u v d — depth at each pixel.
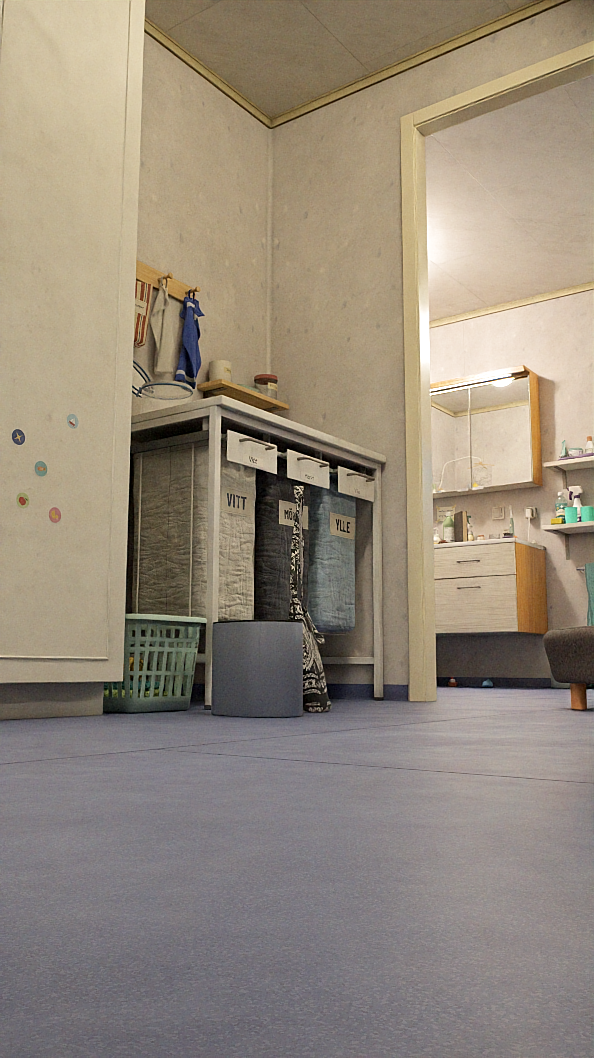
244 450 2.712
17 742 1.401
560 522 5.293
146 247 3.238
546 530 5.347
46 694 2.084
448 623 5.354
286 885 0.491
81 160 2.220
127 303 2.308
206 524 2.675
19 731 1.636
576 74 3.160
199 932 0.403
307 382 3.642
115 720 1.985
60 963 0.360
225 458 2.740
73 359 2.145
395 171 3.513
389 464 3.365
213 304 3.518
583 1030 0.294
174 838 0.625
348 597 3.232
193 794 0.841
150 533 2.803
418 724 1.887
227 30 3.383
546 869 0.531
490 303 5.928
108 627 2.157
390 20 3.327
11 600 1.945
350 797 0.825
